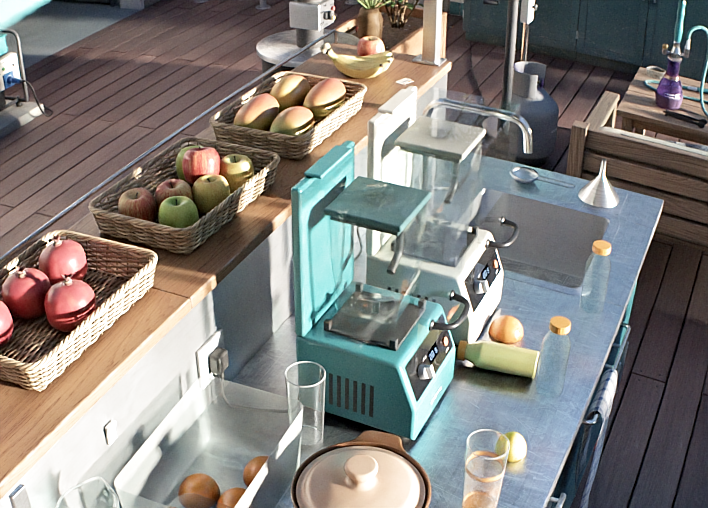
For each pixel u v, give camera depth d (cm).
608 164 342.1
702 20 514.4
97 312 147.9
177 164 190.5
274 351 193.5
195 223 168.5
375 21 444.3
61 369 146.1
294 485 148.9
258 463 163.0
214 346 174.4
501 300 206.2
